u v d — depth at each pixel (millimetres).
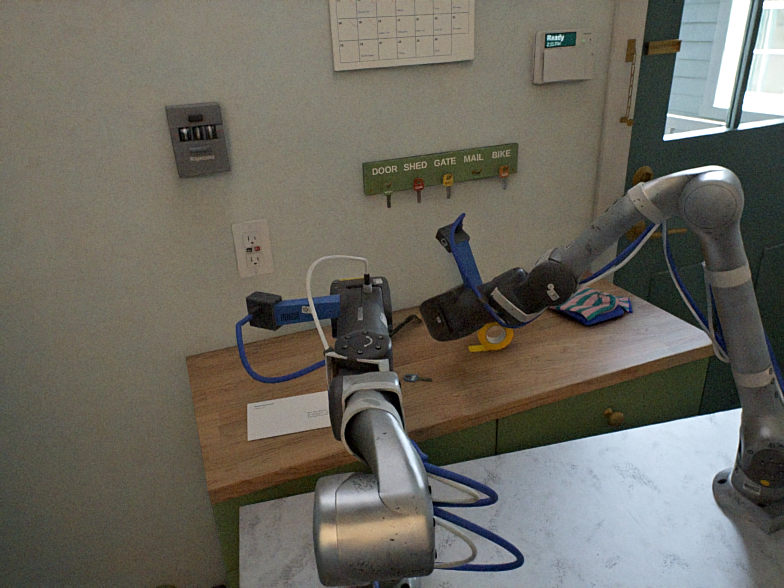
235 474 906
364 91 1189
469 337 1254
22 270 1080
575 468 938
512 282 886
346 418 447
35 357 1145
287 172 1191
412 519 367
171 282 1187
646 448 974
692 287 1781
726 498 855
